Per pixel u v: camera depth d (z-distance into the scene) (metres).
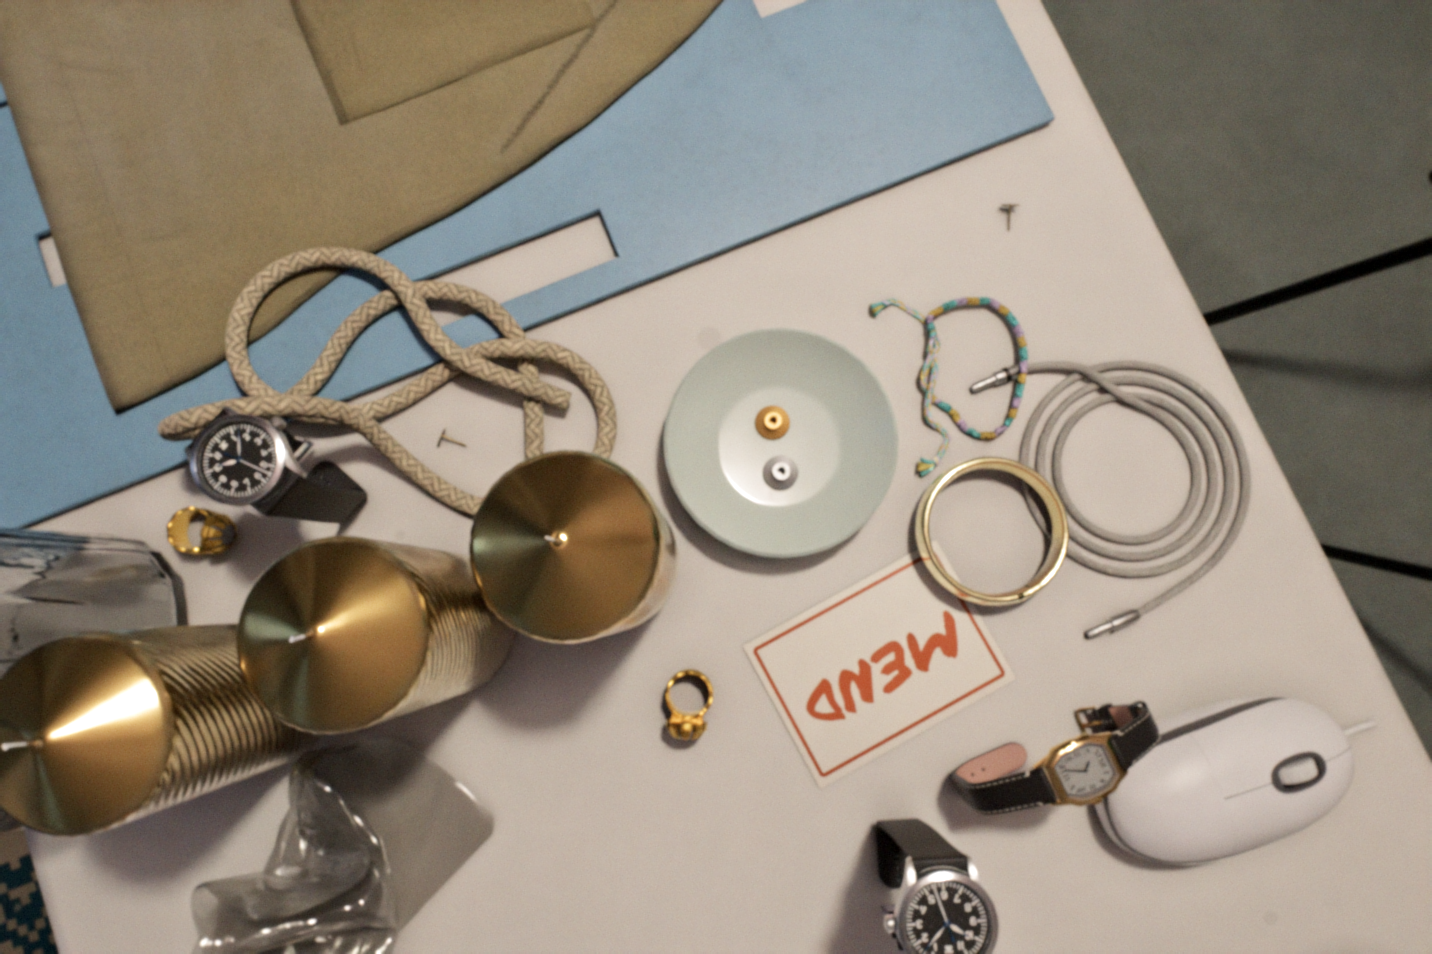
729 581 0.444
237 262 0.457
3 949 1.117
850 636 0.439
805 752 0.431
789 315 0.463
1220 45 1.282
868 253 0.468
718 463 0.447
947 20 0.479
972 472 0.451
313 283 0.458
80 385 0.453
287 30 0.476
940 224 0.470
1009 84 0.473
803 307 0.464
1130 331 0.461
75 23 0.476
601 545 0.304
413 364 0.453
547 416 0.456
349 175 0.464
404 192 0.463
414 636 0.308
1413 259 0.896
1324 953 0.418
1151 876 0.423
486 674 0.416
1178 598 0.442
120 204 0.462
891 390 0.457
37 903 1.125
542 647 0.440
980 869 0.424
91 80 0.472
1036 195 0.472
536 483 0.311
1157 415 0.450
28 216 0.466
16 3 0.479
